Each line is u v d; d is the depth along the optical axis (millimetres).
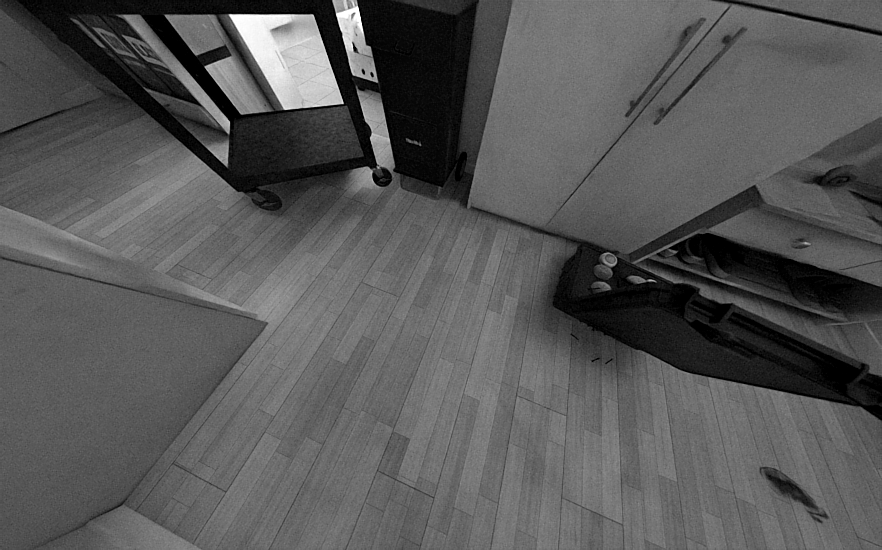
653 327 492
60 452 395
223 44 1021
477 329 811
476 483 599
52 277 325
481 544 544
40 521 401
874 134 627
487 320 832
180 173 1057
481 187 934
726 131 516
